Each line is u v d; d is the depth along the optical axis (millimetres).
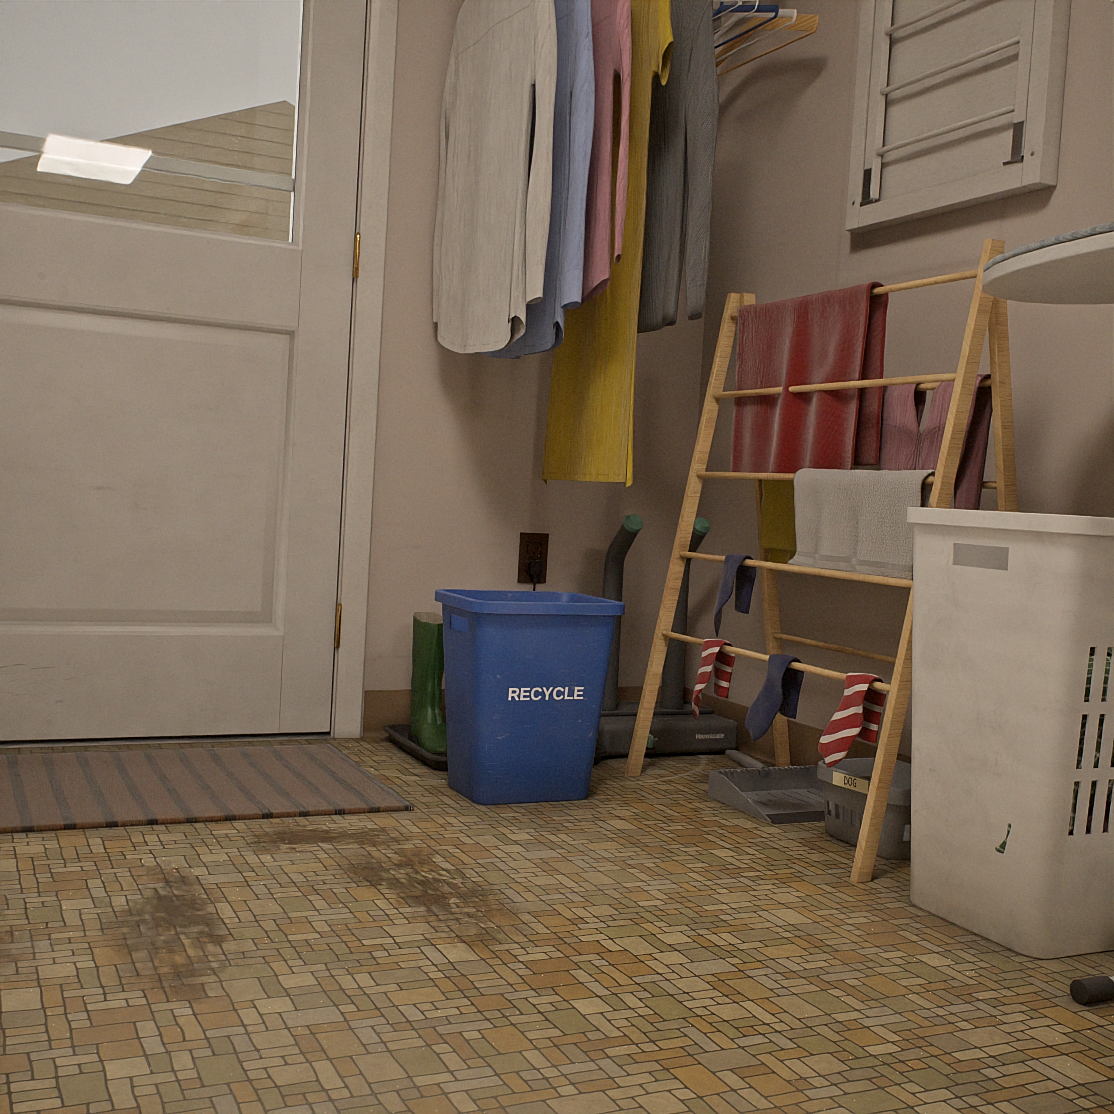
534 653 2238
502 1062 1239
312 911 1640
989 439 2228
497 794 2246
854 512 2103
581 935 1609
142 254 2523
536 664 2243
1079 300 1836
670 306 2511
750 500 2880
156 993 1354
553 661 2256
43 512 2483
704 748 2787
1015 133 2142
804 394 2317
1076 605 1570
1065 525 1555
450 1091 1174
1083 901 1634
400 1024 1313
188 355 2577
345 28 2661
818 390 2259
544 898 1747
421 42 2732
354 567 2738
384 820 2102
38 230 2439
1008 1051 1334
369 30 2677
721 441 2994
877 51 2472
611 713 2784
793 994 1456
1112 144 2011
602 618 2285
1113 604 1595
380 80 2686
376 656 2788
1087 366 2042
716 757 2783
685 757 2763
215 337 2602
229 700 2659
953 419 1922
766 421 2425
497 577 2896
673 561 2551
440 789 2340
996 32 2235
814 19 2581
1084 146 2061
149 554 2573
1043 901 1612
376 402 2730
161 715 2602
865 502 2067
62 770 2295
